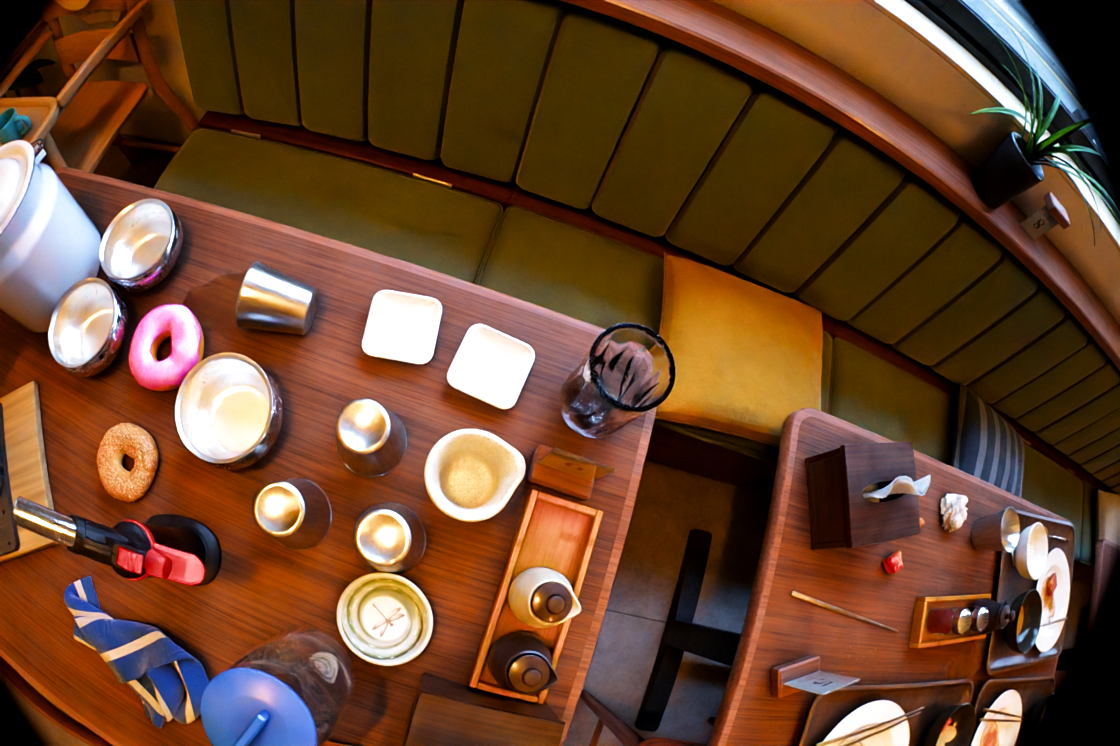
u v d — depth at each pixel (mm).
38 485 443
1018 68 546
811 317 959
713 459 1156
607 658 1211
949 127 649
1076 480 1167
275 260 600
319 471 542
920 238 769
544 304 956
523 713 435
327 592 506
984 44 554
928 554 642
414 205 972
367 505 541
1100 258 649
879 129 626
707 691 1219
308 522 468
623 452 607
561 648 511
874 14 543
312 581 506
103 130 827
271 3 678
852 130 641
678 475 1382
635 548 1306
